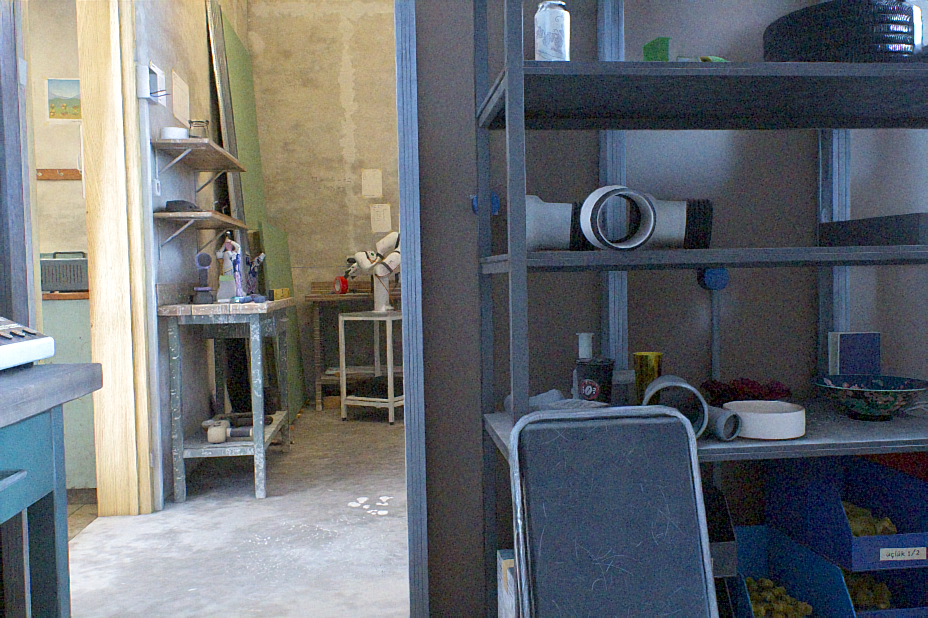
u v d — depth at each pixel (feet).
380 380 16.410
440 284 6.539
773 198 6.828
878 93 5.589
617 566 4.470
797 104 5.899
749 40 6.748
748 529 6.076
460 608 6.669
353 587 7.570
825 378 6.045
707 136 6.741
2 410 2.859
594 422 4.689
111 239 9.911
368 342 19.290
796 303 6.890
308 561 8.289
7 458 3.153
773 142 6.808
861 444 4.980
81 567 8.272
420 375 6.304
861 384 6.017
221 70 14.321
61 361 10.468
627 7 6.619
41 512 3.593
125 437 10.026
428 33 6.446
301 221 18.996
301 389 17.971
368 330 19.279
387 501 10.425
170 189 11.416
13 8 6.091
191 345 12.412
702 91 5.395
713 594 4.560
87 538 9.201
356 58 18.985
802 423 5.094
